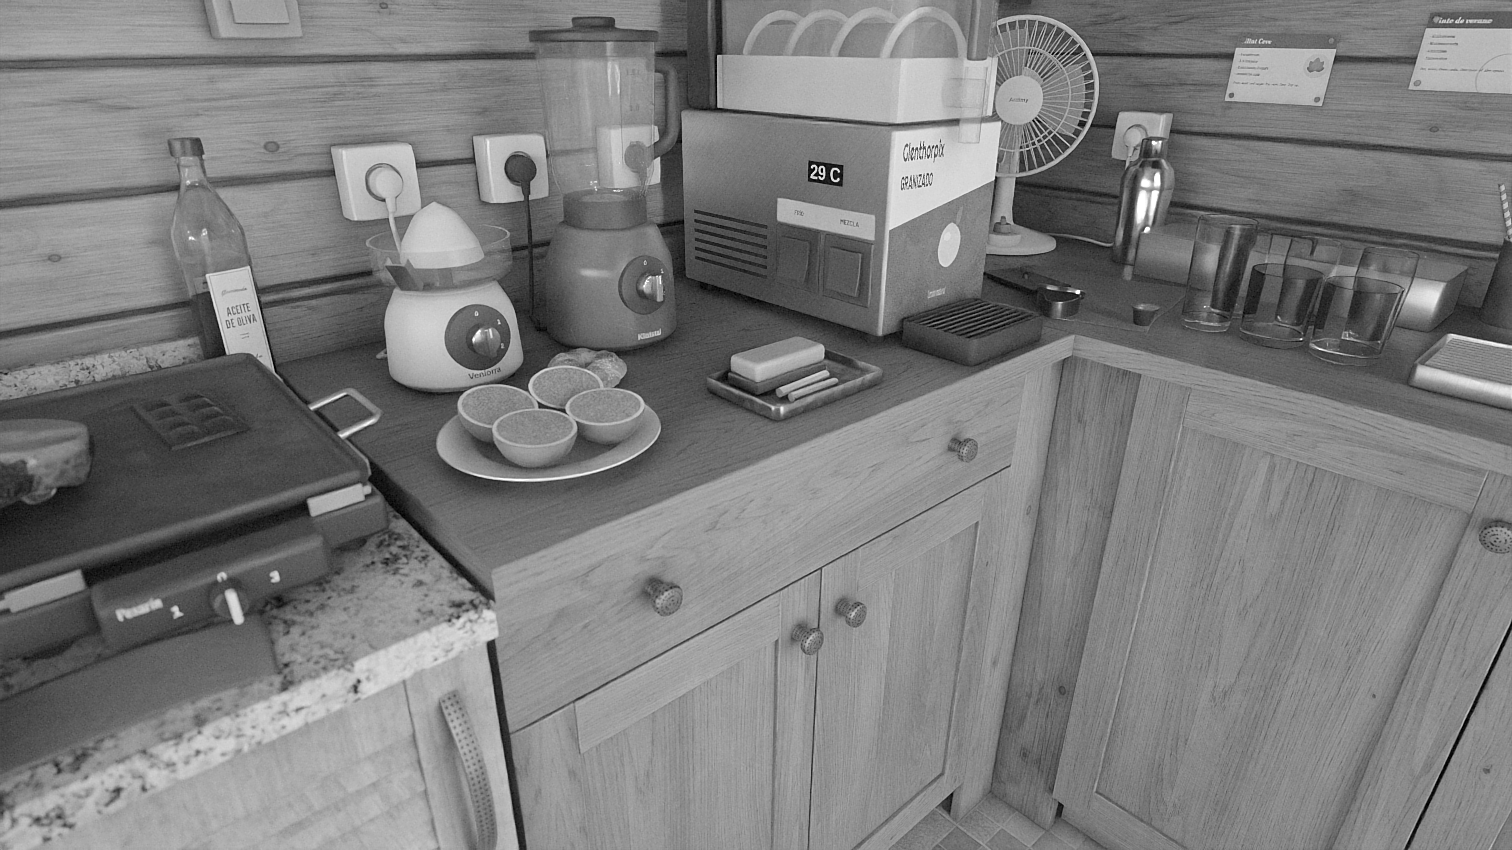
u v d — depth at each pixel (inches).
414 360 35.81
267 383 33.06
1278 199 56.45
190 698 20.70
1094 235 65.77
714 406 35.59
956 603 49.22
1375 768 40.70
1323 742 42.52
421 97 41.58
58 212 33.65
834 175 41.19
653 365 40.05
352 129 39.95
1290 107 54.48
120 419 29.93
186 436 28.13
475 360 36.16
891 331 42.39
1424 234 51.12
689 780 37.19
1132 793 52.12
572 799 32.11
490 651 27.98
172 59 34.77
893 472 39.87
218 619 23.65
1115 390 46.29
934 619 47.99
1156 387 43.72
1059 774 55.73
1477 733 37.05
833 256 42.34
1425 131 49.71
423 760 25.51
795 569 37.07
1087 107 64.27
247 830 22.56
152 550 22.63
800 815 44.22
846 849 49.73
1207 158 59.01
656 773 35.48
